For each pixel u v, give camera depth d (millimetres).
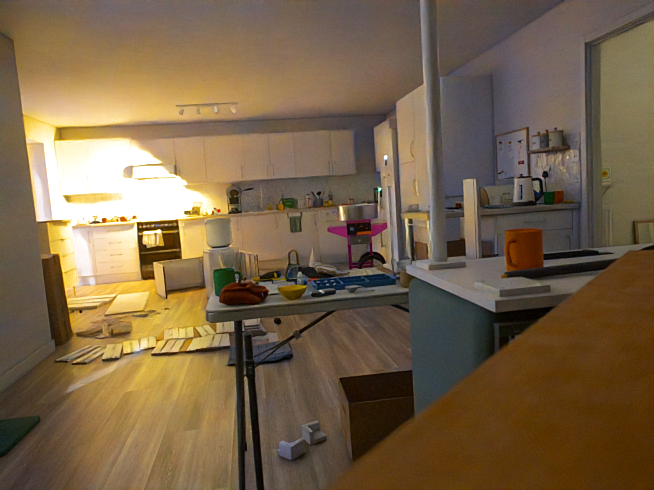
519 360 290
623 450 188
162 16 3453
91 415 2682
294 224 7719
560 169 3886
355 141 8404
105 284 7434
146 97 5933
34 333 3684
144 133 7882
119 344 3959
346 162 8089
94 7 3228
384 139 6301
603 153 4375
